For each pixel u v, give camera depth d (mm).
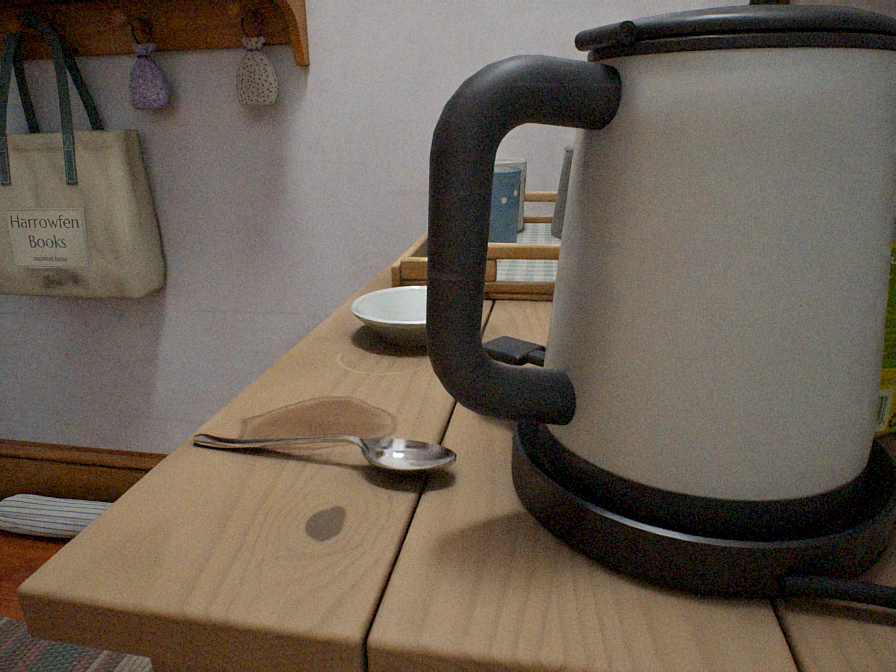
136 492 286
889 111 196
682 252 204
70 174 1110
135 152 1142
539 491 253
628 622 207
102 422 1405
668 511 224
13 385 1420
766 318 200
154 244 1199
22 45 1140
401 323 433
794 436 209
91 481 1437
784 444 210
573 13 978
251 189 1167
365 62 1059
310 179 1140
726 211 196
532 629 206
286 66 1085
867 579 222
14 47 1101
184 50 1108
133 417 1384
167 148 1172
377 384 397
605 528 227
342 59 1064
